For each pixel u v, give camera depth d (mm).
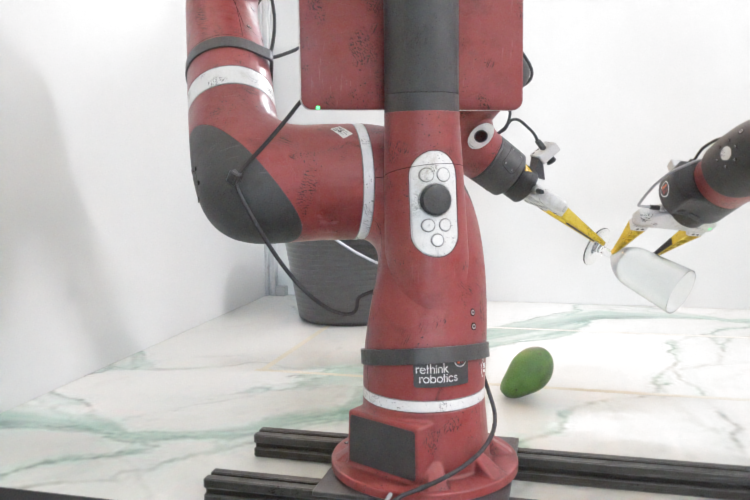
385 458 783
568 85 1909
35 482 892
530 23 1917
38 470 928
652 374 1306
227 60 889
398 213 782
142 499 843
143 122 1522
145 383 1295
